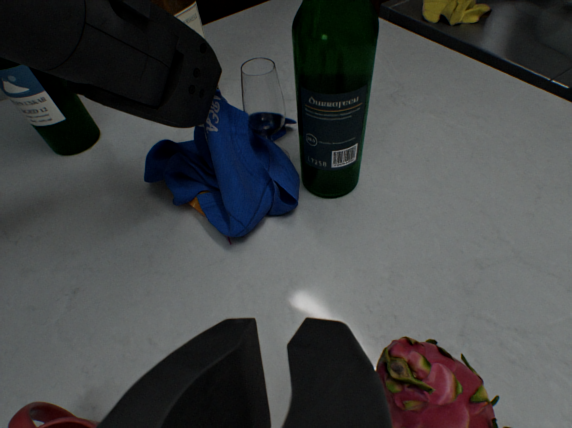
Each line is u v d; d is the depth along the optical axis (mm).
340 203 419
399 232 387
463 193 413
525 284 339
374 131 495
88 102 603
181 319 346
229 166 368
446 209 401
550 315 319
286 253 383
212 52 305
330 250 380
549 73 635
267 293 355
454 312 328
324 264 370
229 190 369
